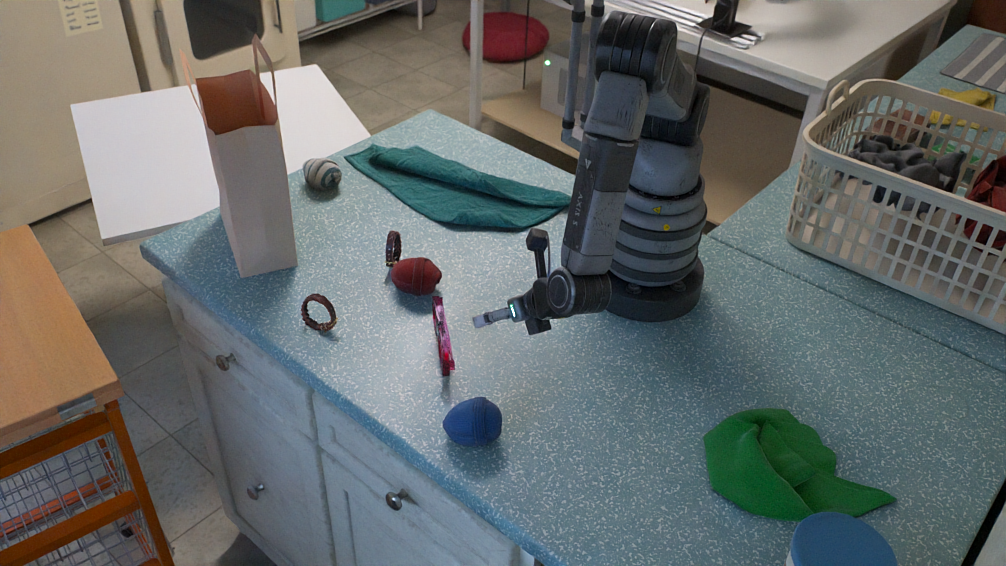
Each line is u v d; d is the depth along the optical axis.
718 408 1.291
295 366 1.345
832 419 1.282
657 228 1.348
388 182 1.749
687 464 1.204
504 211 1.682
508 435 1.235
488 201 1.709
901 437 1.258
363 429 1.316
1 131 2.875
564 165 3.596
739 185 3.080
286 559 1.878
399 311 1.442
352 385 1.303
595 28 1.438
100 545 2.096
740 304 1.488
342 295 1.469
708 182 3.089
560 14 4.924
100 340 2.665
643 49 0.923
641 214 1.353
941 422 1.285
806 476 1.167
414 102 3.999
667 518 1.132
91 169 2.113
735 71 4.111
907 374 1.364
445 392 1.298
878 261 1.525
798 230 1.666
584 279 1.006
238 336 1.471
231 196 1.394
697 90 1.249
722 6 2.491
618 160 0.955
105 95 3.099
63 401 1.246
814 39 2.583
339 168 1.722
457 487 1.168
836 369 1.367
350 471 1.422
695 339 1.412
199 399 1.756
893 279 1.524
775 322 1.453
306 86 2.510
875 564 0.915
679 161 1.309
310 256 1.553
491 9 4.947
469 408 1.192
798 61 2.452
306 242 1.586
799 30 2.635
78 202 3.198
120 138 2.236
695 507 1.147
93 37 2.974
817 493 1.160
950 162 1.616
